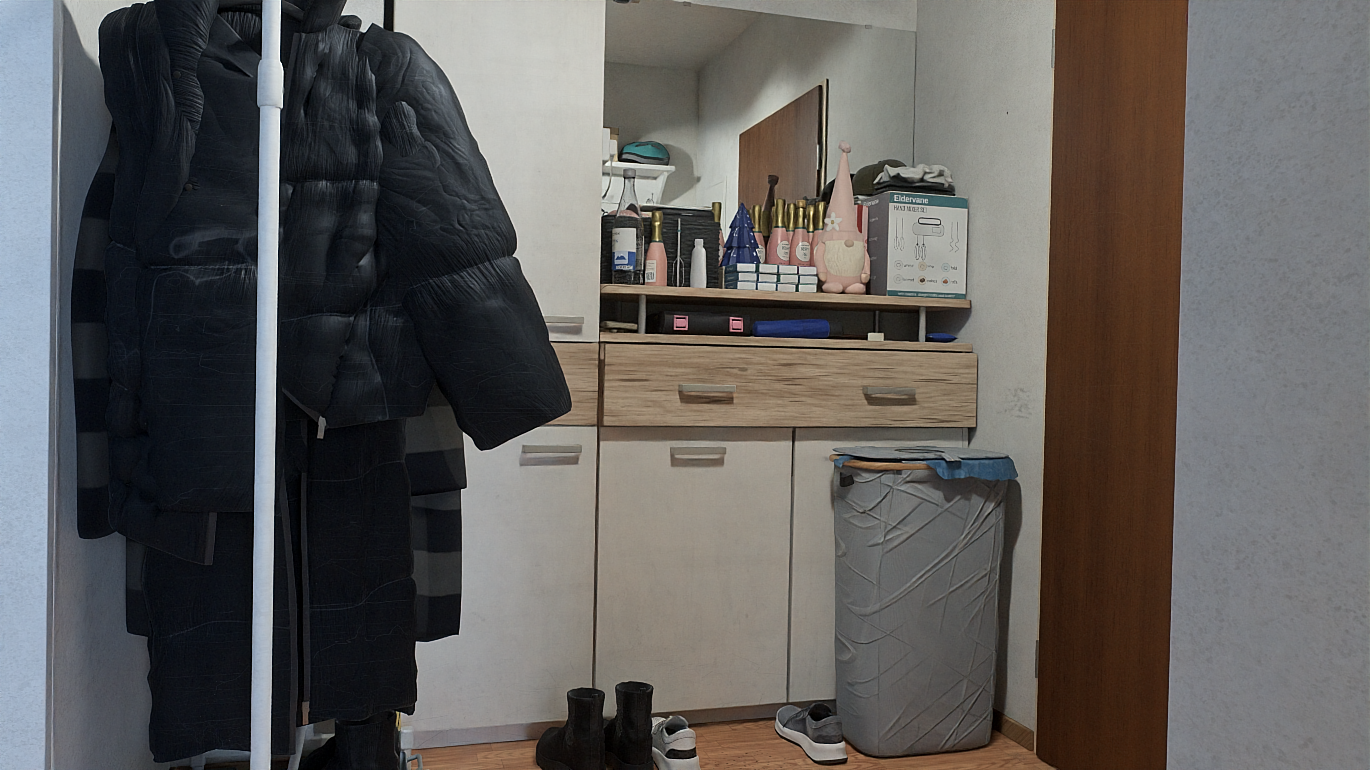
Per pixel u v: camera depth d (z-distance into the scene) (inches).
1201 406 23.42
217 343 54.47
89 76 60.34
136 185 53.99
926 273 110.45
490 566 97.05
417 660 95.31
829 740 95.60
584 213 98.90
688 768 90.98
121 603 69.86
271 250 53.46
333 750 78.90
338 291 56.36
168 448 53.95
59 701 56.61
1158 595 83.04
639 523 101.12
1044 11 100.44
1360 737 19.50
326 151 56.26
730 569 103.95
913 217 109.81
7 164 51.71
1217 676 22.85
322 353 55.97
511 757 95.71
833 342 106.50
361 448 62.56
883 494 95.87
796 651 106.21
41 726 52.67
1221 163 22.97
